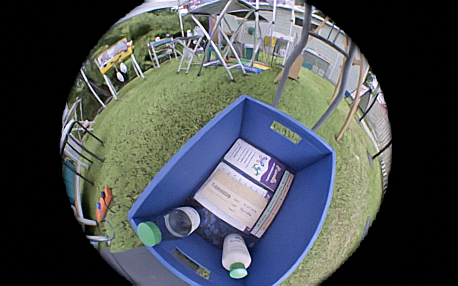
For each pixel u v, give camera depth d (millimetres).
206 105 518
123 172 319
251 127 303
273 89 639
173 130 432
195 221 165
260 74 816
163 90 671
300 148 222
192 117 474
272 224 217
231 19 1732
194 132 425
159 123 470
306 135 181
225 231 223
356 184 211
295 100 565
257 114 248
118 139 434
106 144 398
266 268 79
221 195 264
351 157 312
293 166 292
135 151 381
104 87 1166
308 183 193
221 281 59
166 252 80
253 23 1615
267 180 292
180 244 126
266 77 734
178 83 703
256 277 66
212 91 572
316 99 595
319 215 91
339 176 260
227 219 234
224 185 278
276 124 436
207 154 234
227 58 1127
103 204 167
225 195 263
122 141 411
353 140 393
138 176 304
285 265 58
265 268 81
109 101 1056
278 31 1483
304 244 70
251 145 369
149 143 392
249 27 1865
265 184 286
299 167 272
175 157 147
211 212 255
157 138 417
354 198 172
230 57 1355
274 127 433
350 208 156
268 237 179
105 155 363
